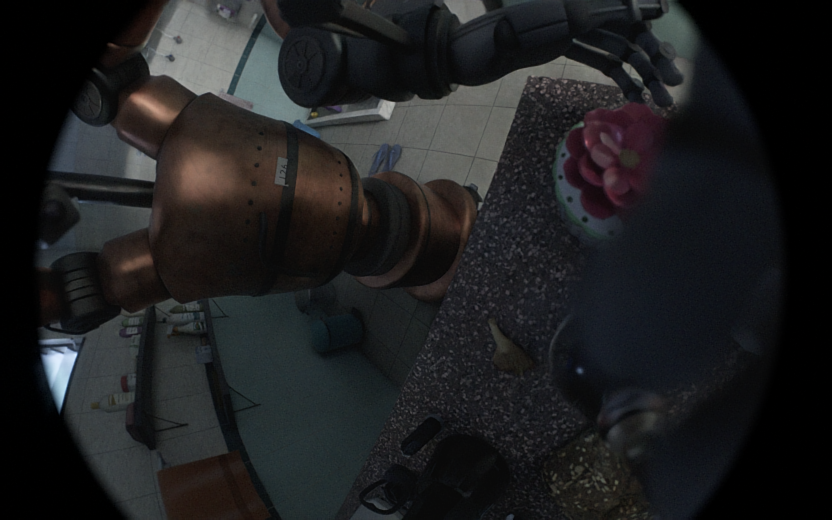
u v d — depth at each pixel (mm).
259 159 257
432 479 148
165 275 222
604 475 89
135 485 256
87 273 151
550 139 146
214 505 343
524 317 163
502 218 174
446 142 1091
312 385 1074
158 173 176
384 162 1328
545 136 148
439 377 210
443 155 1105
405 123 1267
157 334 809
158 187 177
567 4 54
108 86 101
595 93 118
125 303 195
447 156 1090
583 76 643
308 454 715
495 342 177
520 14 68
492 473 149
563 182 105
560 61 690
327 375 1187
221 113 224
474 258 190
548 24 65
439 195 755
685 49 303
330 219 371
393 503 223
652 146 64
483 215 184
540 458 144
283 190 289
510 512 151
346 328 1358
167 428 487
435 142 1134
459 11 584
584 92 123
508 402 167
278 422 791
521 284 165
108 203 189
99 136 680
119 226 1066
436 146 1130
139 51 117
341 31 83
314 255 373
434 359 214
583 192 89
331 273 444
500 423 170
